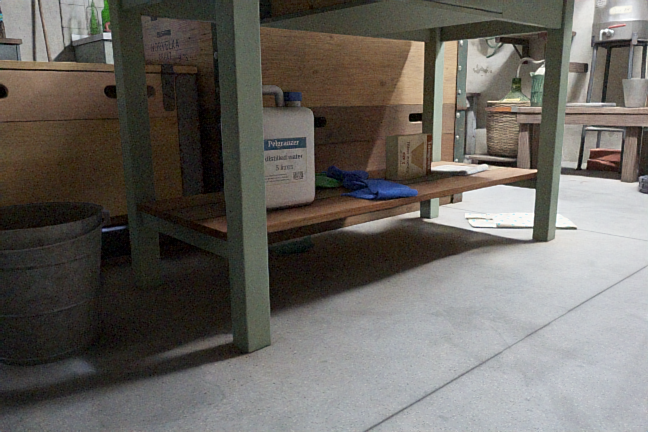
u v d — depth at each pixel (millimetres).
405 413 815
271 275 1460
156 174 1608
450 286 1360
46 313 955
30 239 906
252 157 949
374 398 857
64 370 957
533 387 884
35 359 974
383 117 2034
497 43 4075
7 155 1342
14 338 957
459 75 2303
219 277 1448
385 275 1450
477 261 1564
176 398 863
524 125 3329
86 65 1430
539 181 1753
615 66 3594
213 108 1705
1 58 3061
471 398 854
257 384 903
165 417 812
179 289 1360
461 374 928
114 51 1262
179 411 827
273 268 1520
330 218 1179
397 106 2077
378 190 1311
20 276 919
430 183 1554
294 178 1199
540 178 1749
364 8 1224
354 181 1412
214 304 1258
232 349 1030
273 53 1664
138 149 1295
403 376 924
